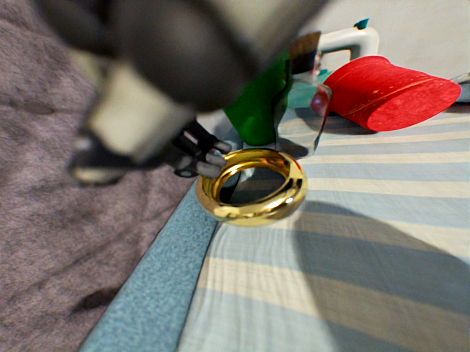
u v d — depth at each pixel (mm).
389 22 447
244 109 101
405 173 83
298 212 76
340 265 54
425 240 55
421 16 425
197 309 51
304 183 63
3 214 147
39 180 169
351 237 61
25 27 181
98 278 202
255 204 56
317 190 86
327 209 74
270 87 87
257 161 118
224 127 1025
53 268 169
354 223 65
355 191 80
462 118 116
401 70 99
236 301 51
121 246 233
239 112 105
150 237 279
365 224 64
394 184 78
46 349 156
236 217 55
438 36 453
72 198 191
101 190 220
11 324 141
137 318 54
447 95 82
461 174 75
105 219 223
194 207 97
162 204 314
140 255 261
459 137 98
